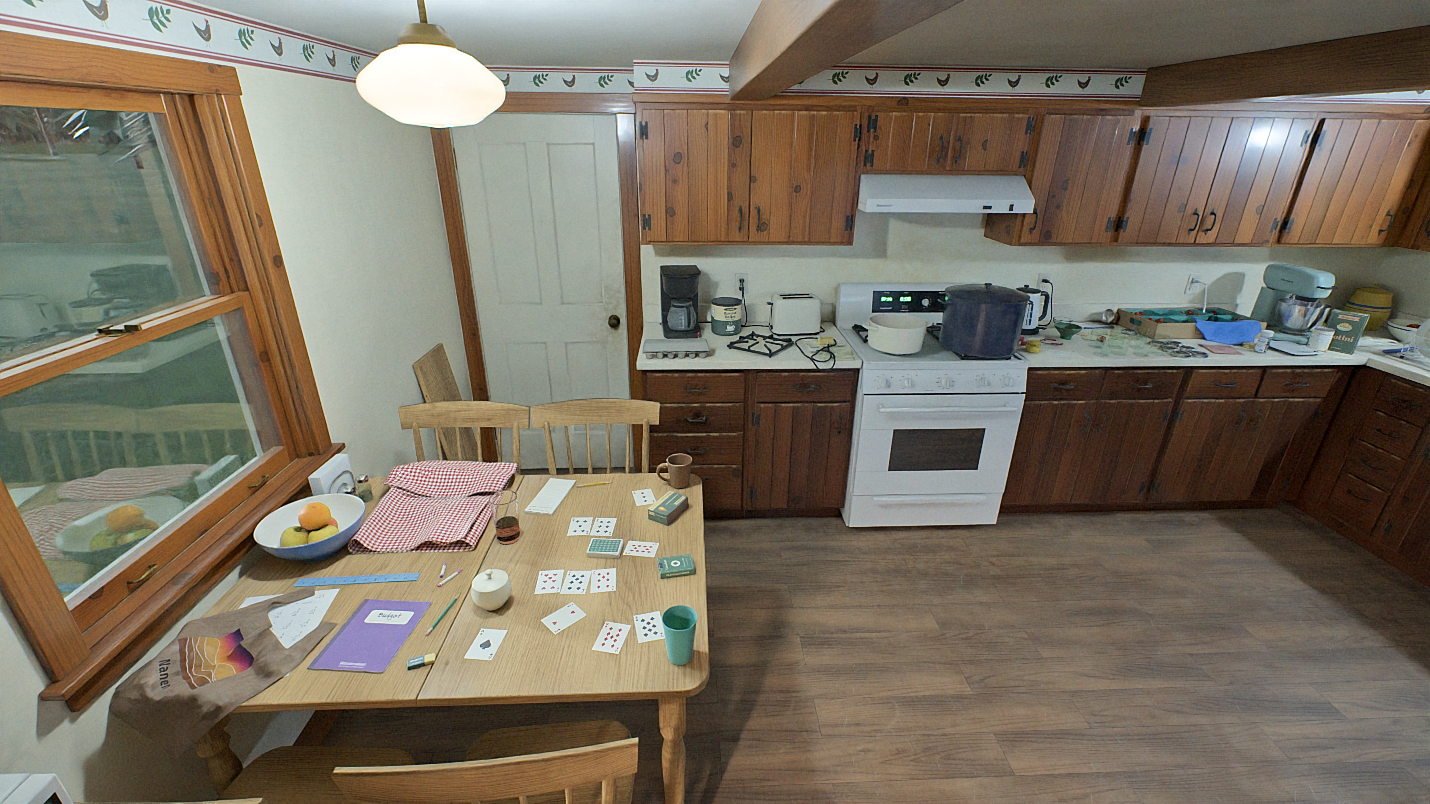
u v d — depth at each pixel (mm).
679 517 1868
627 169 2970
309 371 1926
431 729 2030
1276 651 2382
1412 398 2708
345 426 2156
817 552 2922
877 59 2432
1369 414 2880
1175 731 2053
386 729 2028
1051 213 2846
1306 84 1929
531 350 3338
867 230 3157
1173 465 3070
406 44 1215
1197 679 2253
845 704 2137
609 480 2065
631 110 2868
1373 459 2865
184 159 1596
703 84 2555
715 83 2556
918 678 2244
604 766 1007
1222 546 3001
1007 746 1995
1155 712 2121
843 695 2172
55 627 1151
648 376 2749
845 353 2800
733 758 1946
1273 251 3305
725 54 2339
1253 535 3088
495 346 3306
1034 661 2323
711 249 3156
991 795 1845
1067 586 2718
